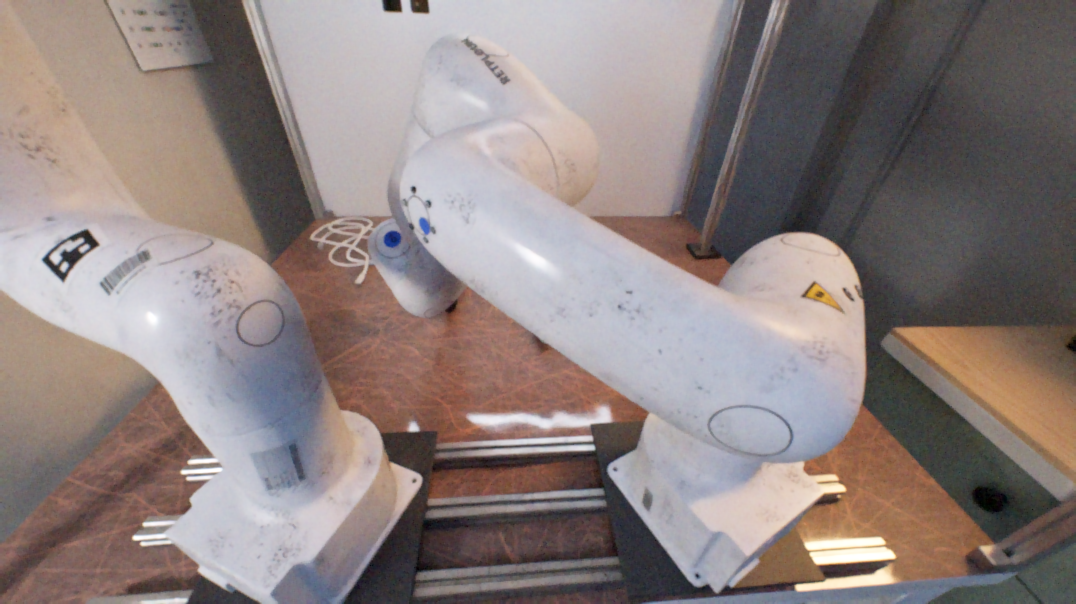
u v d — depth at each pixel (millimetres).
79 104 618
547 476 438
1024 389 572
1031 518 520
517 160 225
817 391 155
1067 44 1001
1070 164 997
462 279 231
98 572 350
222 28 923
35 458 556
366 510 321
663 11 793
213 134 891
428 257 375
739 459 303
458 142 212
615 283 172
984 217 1177
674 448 346
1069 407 547
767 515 309
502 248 193
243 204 986
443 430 483
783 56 1343
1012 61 1109
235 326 205
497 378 556
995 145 1149
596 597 347
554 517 397
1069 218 999
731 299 166
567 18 787
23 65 205
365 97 840
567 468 447
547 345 618
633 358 178
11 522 530
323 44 780
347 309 676
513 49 810
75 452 606
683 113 911
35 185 214
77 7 617
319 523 293
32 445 553
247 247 999
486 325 653
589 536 388
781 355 156
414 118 316
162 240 207
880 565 370
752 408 161
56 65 588
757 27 1288
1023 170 1087
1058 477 478
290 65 796
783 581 339
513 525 394
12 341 532
